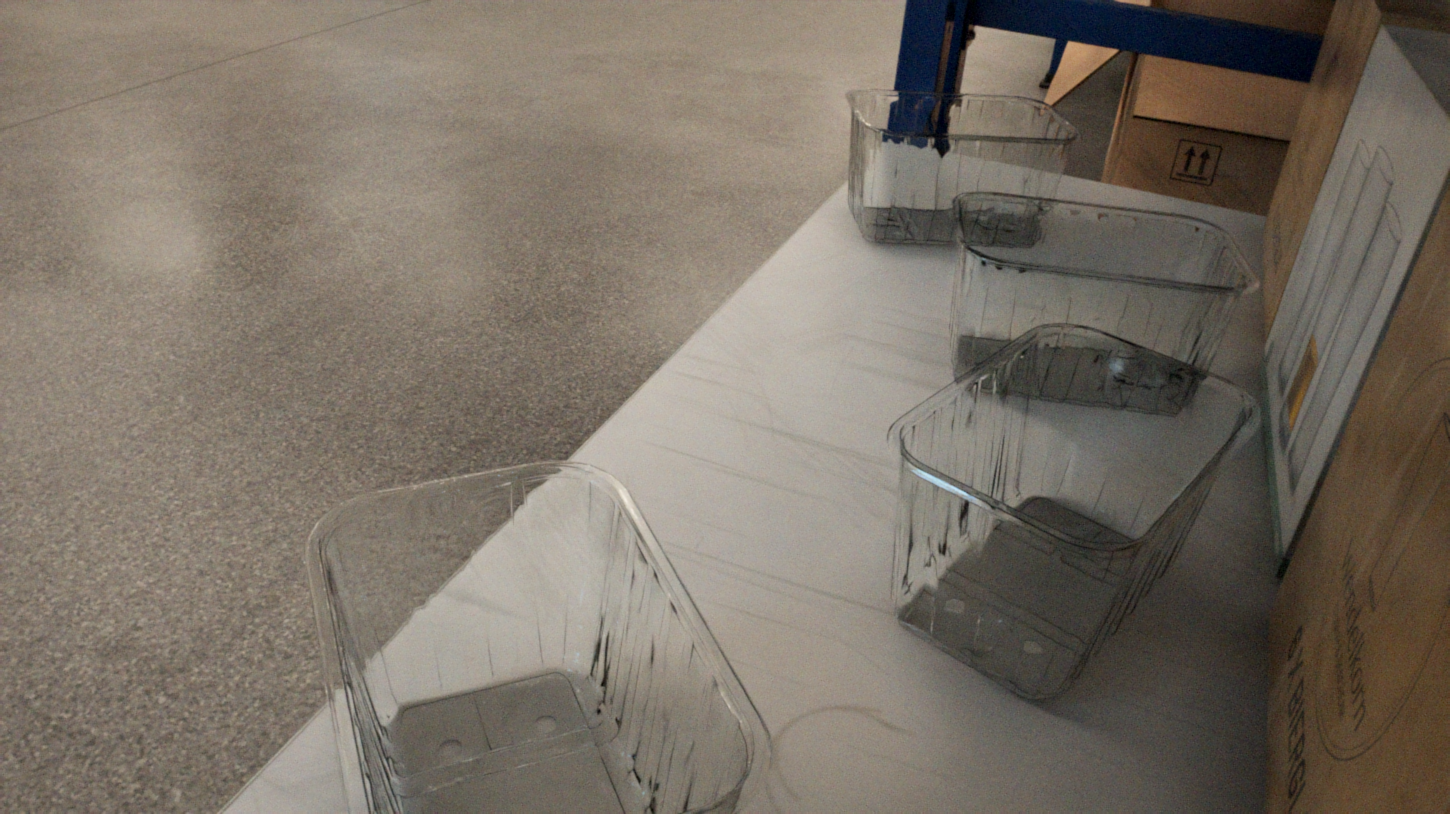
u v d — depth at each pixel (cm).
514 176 185.3
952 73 123.5
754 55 263.7
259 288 145.0
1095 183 111.4
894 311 83.4
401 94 220.6
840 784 45.6
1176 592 57.4
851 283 87.1
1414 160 52.0
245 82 222.1
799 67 257.0
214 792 78.0
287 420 119.1
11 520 101.7
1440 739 29.5
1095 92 256.9
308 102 213.1
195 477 109.4
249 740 82.2
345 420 119.8
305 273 149.6
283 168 182.4
